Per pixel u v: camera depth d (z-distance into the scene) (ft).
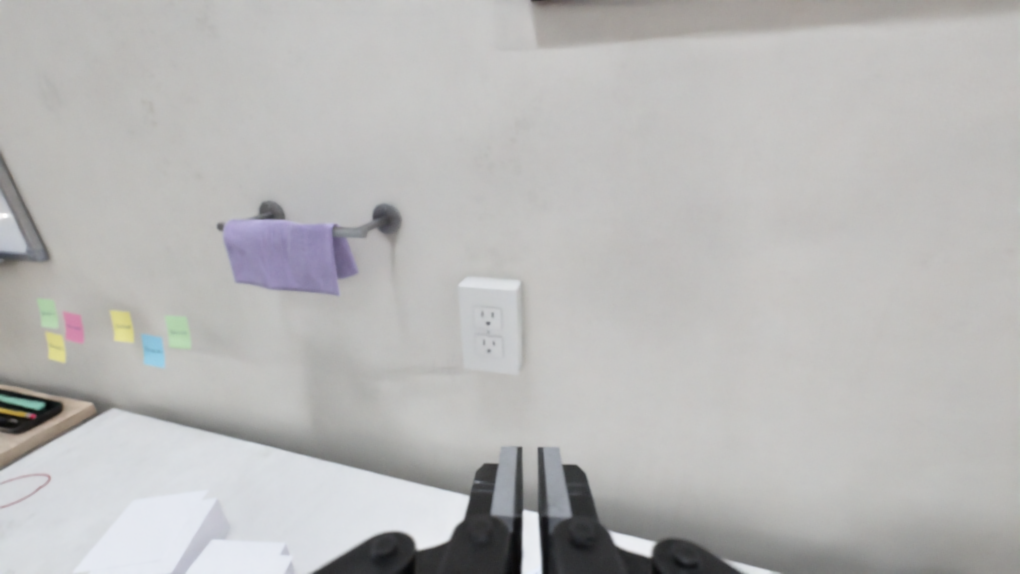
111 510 1.803
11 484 1.955
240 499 1.838
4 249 2.288
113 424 2.340
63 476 1.992
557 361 1.664
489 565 0.234
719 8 1.102
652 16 1.147
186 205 1.865
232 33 1.492
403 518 1.726
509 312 1.512
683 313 1.450
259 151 1.653
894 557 1.602
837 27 1.055
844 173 1.170
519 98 1.320
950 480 1.428
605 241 1.425
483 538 0.255
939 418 1.358
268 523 1.722
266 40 1.468
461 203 1.511
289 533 1.676
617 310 1.511
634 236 1.392
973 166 1.090
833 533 1.633
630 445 1.728
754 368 1.459
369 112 1.470
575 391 1.697
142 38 1.596
